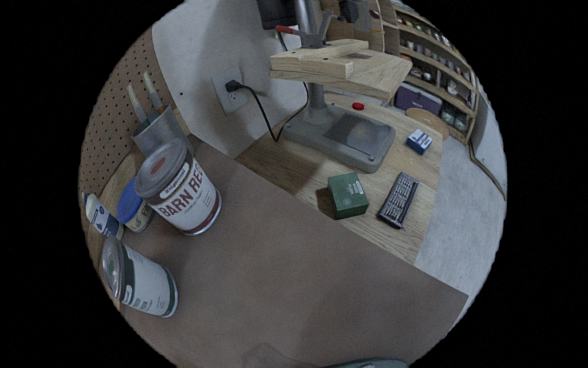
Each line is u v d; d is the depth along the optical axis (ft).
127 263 0.335
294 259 0.600
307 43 0.943
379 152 1.468
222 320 0.474
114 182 0.796
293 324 0.456
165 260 0.640
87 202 0.405
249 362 0.356
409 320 0.367
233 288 0.555
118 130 0.684
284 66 0.862
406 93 5.327
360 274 0.527
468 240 2.599
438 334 0.236
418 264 2.804
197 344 0.389
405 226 1.152
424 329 0.308
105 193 0.725
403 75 0.789
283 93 1.974
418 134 1.583
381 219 1.229
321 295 0.508
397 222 1.169
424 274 0.459
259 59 1.460
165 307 0.435
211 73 1.185
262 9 0.919
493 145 2.425
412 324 0.350
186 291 0.548
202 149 1.085
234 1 0.766
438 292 0.389
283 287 0.543
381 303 0.446
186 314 0.480
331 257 0.584
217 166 0.951
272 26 1.076
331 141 1.629
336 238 0.623
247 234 0.683
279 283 0.553
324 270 0.560
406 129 1.796
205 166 0.972
